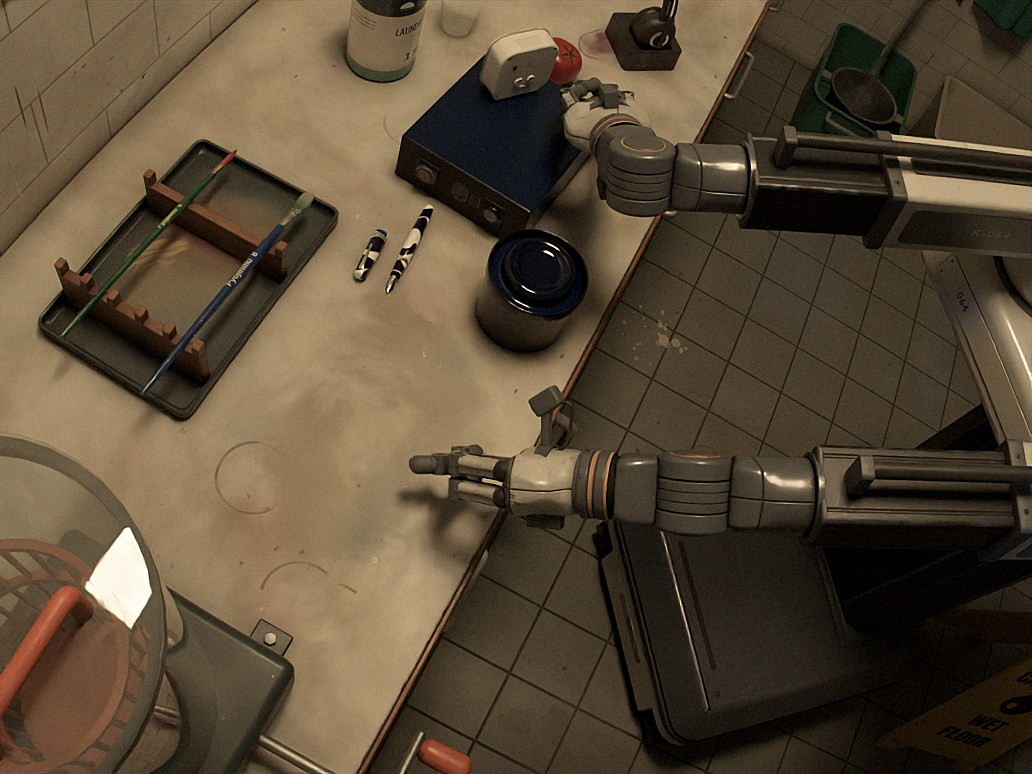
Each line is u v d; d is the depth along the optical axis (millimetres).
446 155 994
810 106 2345
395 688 809
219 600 806
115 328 880
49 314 873
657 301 2188
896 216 814
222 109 1043
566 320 960
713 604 1602
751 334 2212
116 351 879
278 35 1114
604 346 2097
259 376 909
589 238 1080
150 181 910
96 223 940
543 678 1738
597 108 922
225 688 705
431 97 1122
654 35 1183
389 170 1057
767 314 2252
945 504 701
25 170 865
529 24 1224
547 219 1078
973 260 953
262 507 853
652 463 741
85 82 883
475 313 999
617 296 1052
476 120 1027
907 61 2483
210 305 856
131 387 862
